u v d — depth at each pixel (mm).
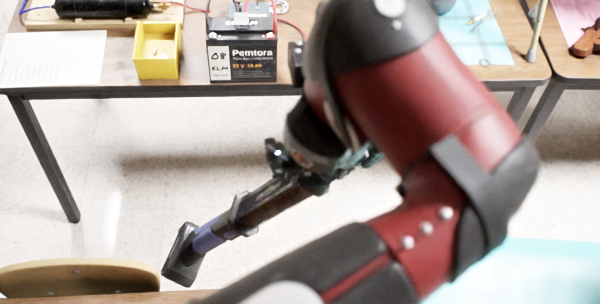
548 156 2464
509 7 1878
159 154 2372
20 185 2249
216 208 2227
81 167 2314
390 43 388
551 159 2455
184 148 2397
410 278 356
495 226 367
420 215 367
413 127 386
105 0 1676
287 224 2199
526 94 1766
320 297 351
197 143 2416
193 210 2217
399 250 357
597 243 896
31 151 2350
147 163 2341
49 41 1677
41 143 1786
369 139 438
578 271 856
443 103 382
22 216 2166
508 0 1900
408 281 353
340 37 398
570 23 1842
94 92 1596
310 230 2188
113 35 1707
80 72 1608
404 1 397
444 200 367
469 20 1827
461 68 398
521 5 1932
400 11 393
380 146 415
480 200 361
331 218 2224
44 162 1860
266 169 2351
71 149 2366
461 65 401
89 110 2497
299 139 493
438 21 409
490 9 1858
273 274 363
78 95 1646
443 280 370
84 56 1647
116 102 2533
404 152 394
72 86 1577
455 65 396
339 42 399
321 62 413
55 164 1899
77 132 2421
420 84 386
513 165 374
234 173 2332
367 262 354
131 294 1223
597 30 1778
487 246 374
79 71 1610
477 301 816
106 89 1590
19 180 2263
